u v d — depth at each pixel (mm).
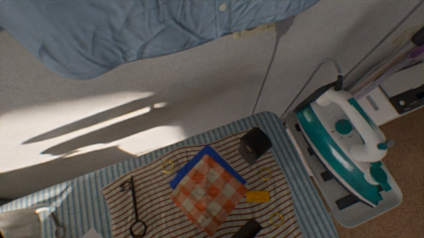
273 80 750
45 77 364
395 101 909
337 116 471
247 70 614
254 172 481
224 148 503
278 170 481
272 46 545
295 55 637
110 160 894
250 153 403
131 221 444
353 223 452
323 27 550
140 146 871
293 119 558
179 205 453
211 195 451
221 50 482
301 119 526
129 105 551
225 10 255
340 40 654
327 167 494
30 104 410
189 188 458
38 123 476
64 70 221
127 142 779
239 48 501
